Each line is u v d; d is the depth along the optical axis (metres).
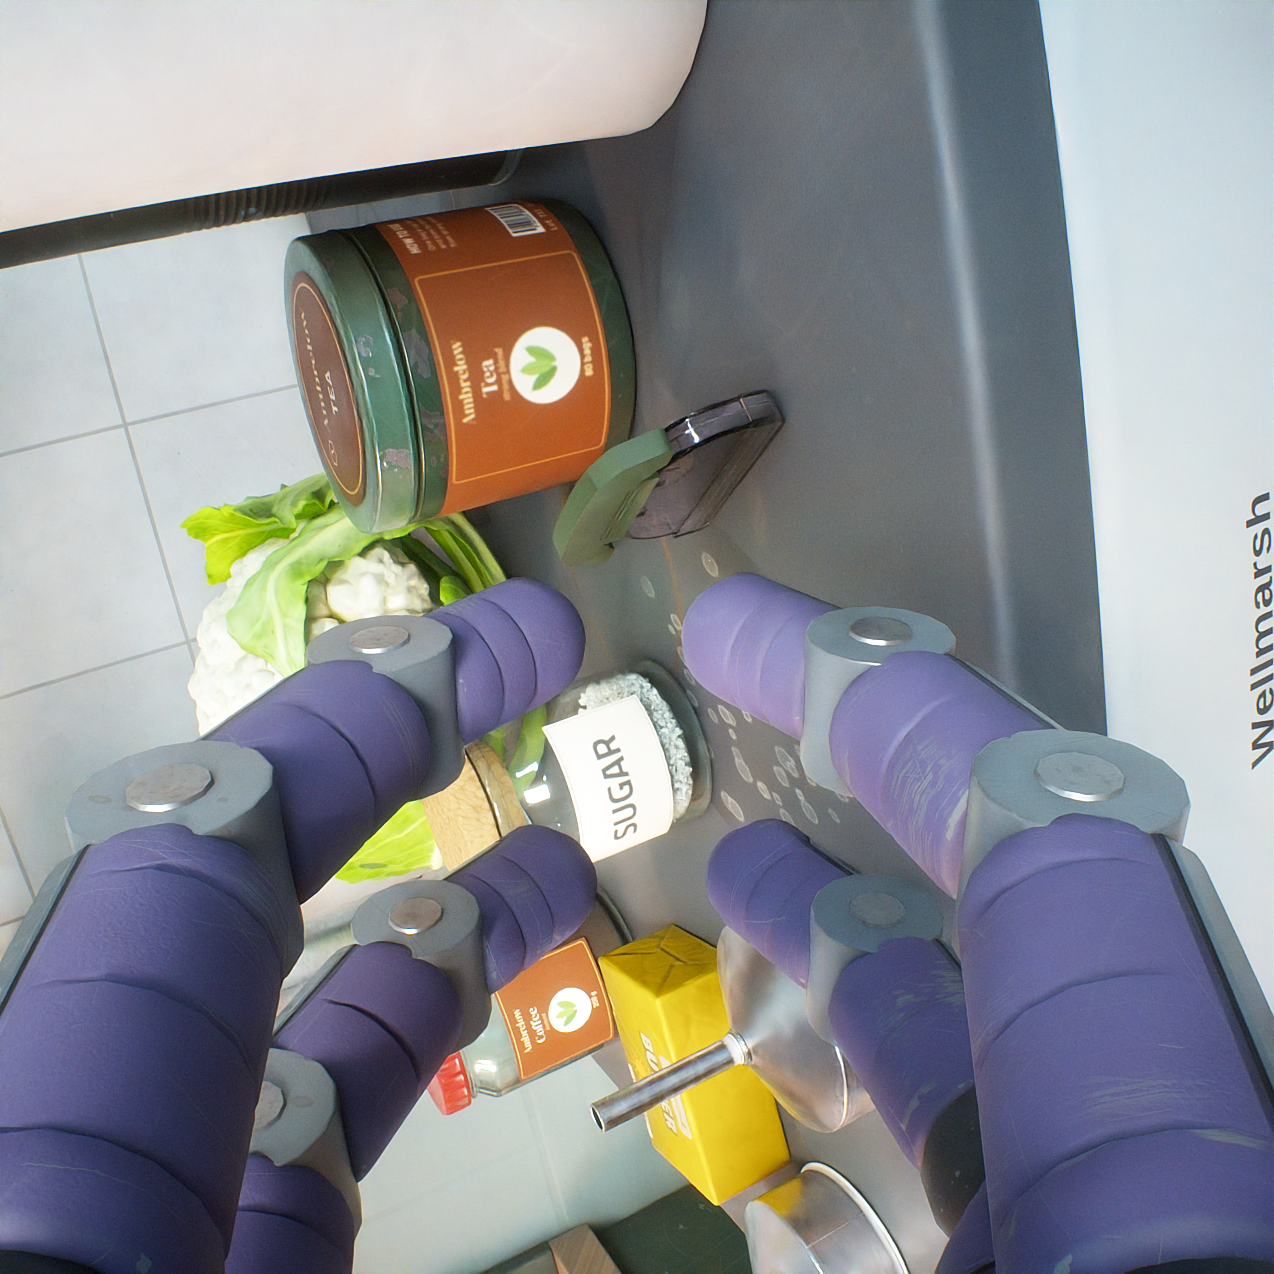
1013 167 0.238
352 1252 0.121
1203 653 0.321
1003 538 0.255
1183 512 0.306
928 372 0.255
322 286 0.346
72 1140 0.068
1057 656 0.270
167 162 0.253
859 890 0.166
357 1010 0.144
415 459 0.355
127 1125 0.071
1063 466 0.260
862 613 0.149
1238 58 0.287
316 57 0.245
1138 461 0.293
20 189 0.240
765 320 0.306
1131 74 0.269
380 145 0.281
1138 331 0.285
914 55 0.227
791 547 0.329
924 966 0.148
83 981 0.082
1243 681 0.333
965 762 0.115
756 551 0.347
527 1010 0.532
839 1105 0.336
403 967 0.152
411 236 0.357
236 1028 0.087
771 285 0.299
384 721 0.132
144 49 0.225
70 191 0.248
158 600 0.731
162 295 0.698
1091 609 0.273
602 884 0.583
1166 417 0.296
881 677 0.132
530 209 0.379
